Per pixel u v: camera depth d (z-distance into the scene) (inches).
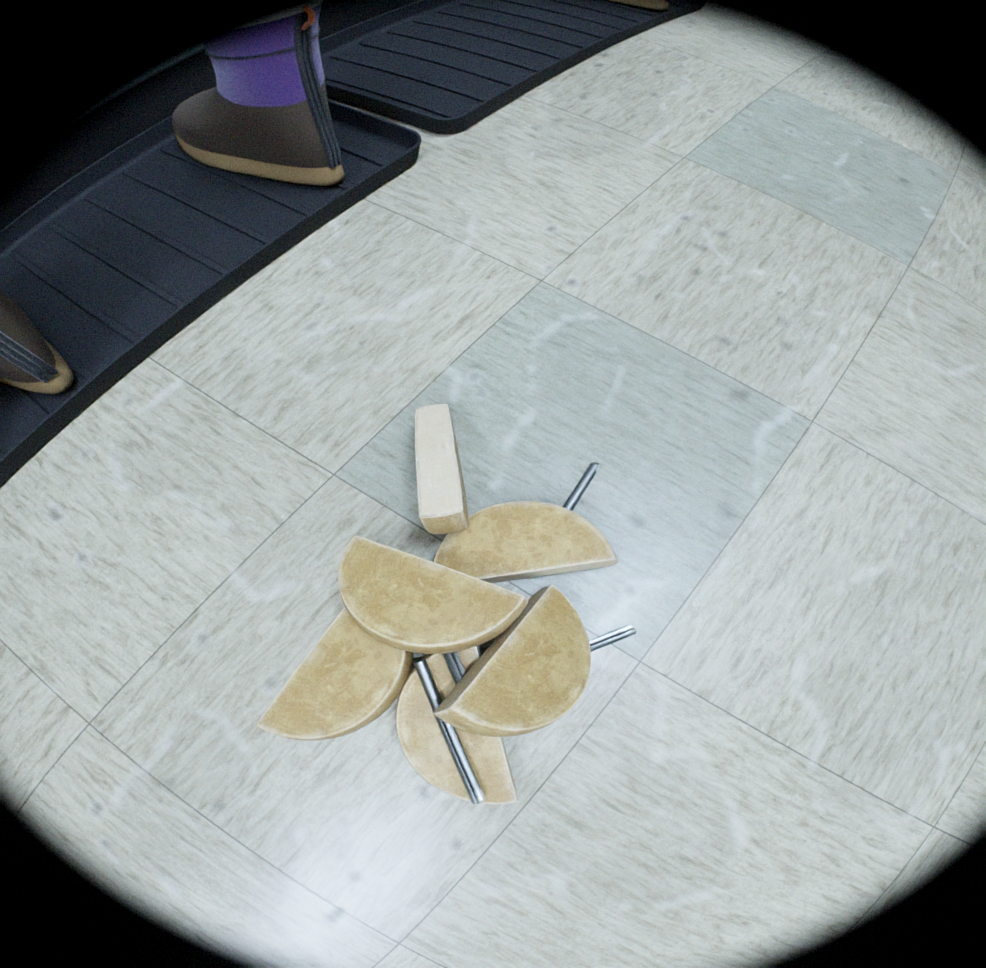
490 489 17.80
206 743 14.83
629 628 16.23
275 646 15.88
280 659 15.76
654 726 15.48
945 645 16.49
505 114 24.42
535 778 14.90
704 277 21.17
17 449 16.59
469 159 23.12
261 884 13.53
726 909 13.67
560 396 19.06
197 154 21.59
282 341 19.46
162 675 15.42
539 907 13.65
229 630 15.97
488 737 14.12
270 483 17.60
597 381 19.32
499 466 18.08
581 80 25.79
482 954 13.09
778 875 14.03
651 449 18.49
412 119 23.24
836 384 19.70
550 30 27.68
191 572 16.52
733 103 25.73
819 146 24.80
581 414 18.85
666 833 14.45
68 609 15.93
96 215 21.47
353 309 20.03
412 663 15.55
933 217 23.46
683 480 18.14
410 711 14.26
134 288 20.03
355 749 14.99
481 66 25.81
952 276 22.08
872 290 21.43
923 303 21.37
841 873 14.01
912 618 16.78
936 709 15.77
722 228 22.19
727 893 13.84
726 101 25.75
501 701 12.68
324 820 14.27
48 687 15.07
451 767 13.90
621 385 19.30
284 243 20.30
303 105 17.48
